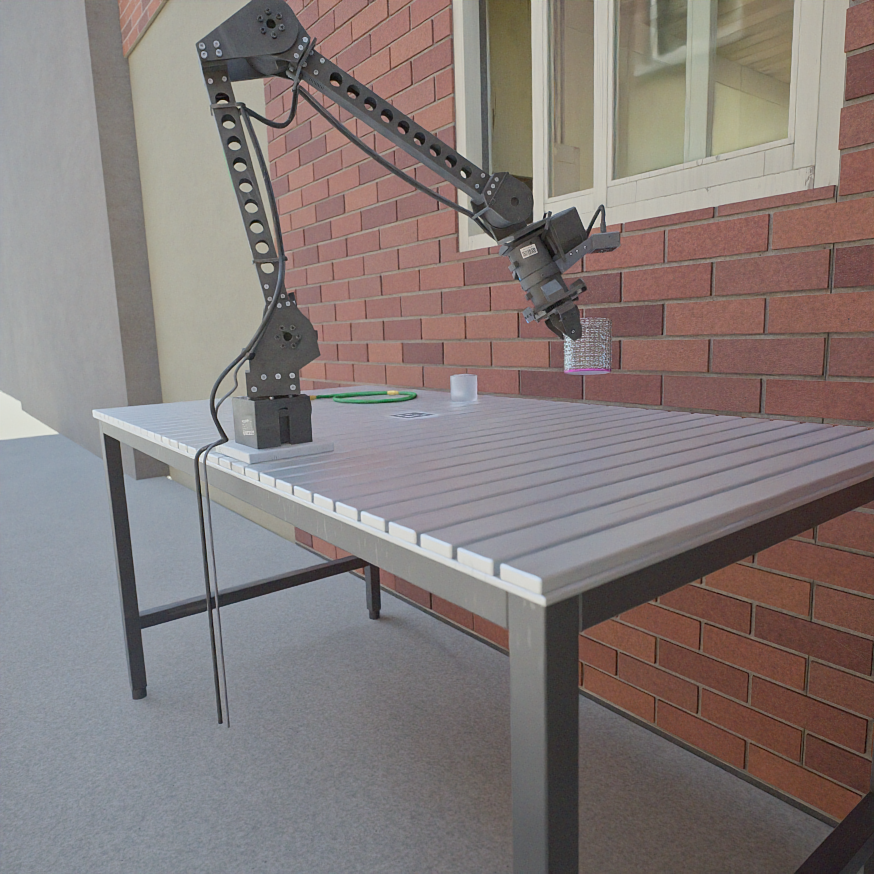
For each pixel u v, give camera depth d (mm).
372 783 1395
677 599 1449
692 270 1326
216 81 853
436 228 1946
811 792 1267
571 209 994
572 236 1000
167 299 4141
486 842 1224
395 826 1271
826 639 1208
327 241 2474
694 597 1415
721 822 1252
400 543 571
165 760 1496
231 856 1212
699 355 1336
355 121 2216
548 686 464
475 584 510
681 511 584
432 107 1895
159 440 1171
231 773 1443
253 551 2933
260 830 1273
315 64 882
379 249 2201
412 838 1240
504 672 1826
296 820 1296
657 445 913
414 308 2085
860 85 1058
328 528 701
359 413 1381
